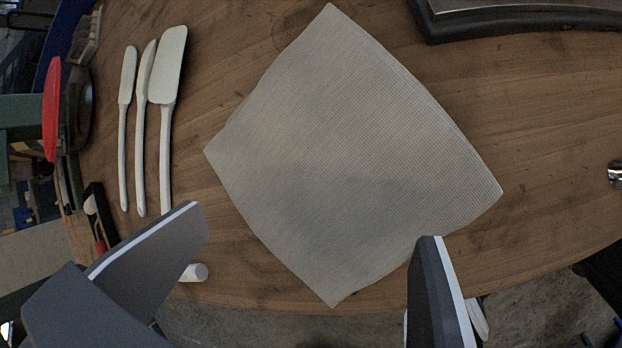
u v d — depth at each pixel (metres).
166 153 0.229
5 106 0.175
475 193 0.113
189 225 0.091
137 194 0.265
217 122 0.210
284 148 0.143
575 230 0.120
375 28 0.155
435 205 0.121
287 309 0.219
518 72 0.125
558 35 0.103
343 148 0.133
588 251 0.114
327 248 0.145
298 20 0.171
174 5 0.211
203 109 0.213
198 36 0.205
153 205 0.265
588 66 0.095
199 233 0.097
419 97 0.115
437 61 0.145
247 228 0.217
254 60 0.189
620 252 0.380
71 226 0.494
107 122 0.290
